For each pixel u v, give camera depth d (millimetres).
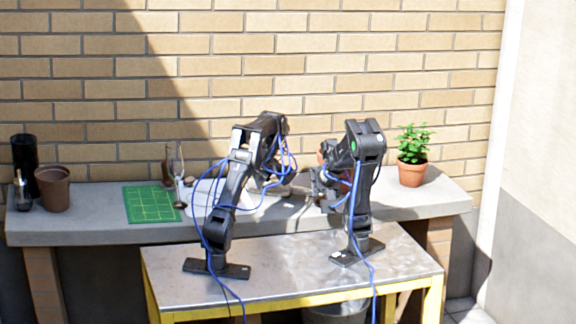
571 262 2664
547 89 2786
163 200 2259
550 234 2770
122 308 2393
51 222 1931
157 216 2150
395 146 2895
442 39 2897
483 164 3142
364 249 2201
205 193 2369
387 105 2835
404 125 2896
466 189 3125
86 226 1975
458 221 3142
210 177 2509
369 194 2169
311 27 2598
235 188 2042
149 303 1982
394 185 2728
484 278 3169
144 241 2077
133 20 2237
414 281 2168
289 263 2090
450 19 2894
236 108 2509
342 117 2745
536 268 2846
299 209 2413
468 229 3181
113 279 2356
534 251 2856
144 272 1957
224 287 1889
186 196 2312
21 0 1999
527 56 2892
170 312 1734
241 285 1920
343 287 2029
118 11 2205
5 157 2051
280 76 2578
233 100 2496
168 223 2130
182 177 2446
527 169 2894
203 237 1934
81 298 2290
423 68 2885
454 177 3082
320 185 2399
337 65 2687
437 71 2922
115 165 2296
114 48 2219
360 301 2759
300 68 2610
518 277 2950
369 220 2207
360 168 2110
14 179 1922
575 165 2648
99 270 2319
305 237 2260
